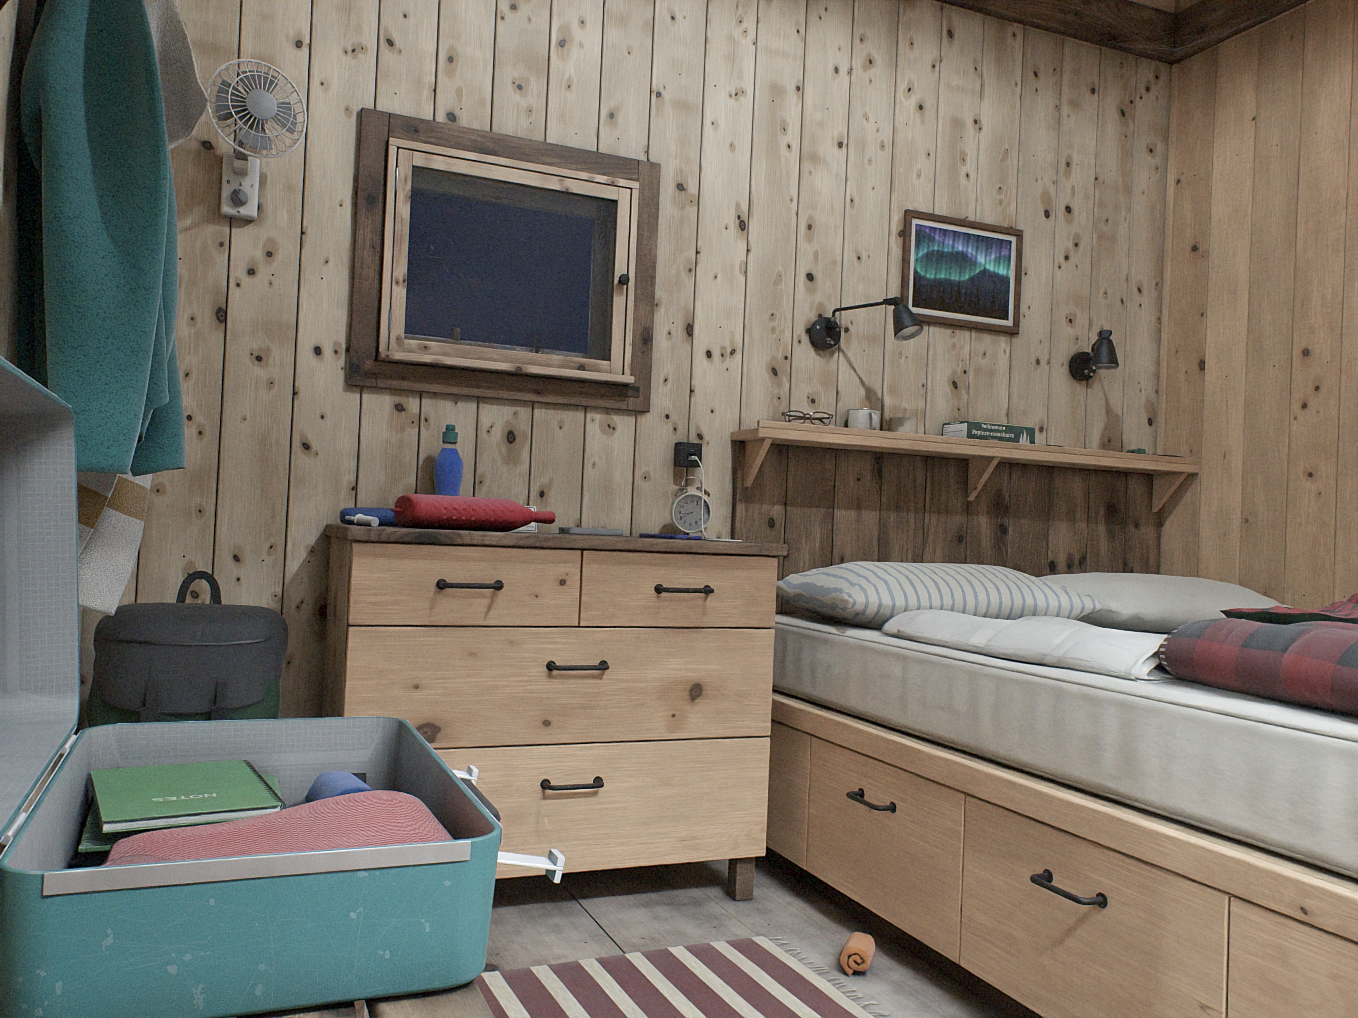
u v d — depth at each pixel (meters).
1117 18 3.250
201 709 1.926
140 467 1.450
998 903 1.780
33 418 1.120
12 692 1.124
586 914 2.236
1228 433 3.120
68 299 1.263
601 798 2.203
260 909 0.740
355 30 2.427
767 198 2.828
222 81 2.134
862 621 2.386
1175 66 3.367
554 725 2.165
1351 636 1.414
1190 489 3.231
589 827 2.193
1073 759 1.692
